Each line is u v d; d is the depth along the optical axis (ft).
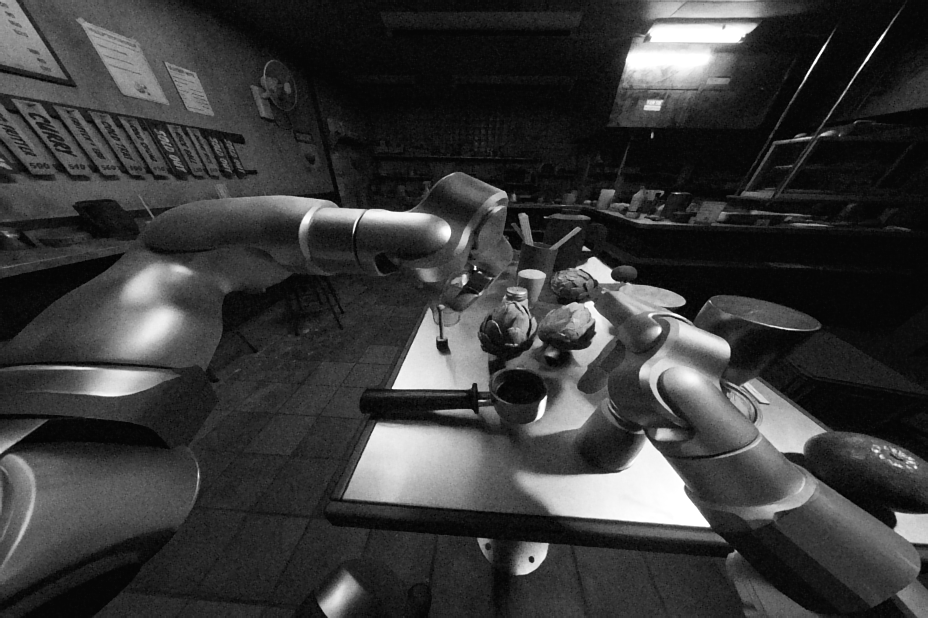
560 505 0.787
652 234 5.865
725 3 4.960
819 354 4.287
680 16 5.384
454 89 9.454
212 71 5.299
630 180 11.629
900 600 0.358
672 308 1.700
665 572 2.485
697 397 0.528
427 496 0.800
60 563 0.271
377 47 7.034
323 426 3.830
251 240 0.521
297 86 7.615
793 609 0.407
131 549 0.333
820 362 4.093
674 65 6.436
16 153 3.115
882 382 3.707
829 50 6.588
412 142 12.843
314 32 6.358
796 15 5.259
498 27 5.710
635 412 0.596
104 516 0.305
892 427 4.044
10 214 3.164
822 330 4.993
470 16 5.489
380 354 5.394
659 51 6.309
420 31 5.820
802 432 1.039
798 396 3.998
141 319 0.415
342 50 7.256
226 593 2.295
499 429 1.019
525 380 1.065
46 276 3.459
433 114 12.134
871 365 4.054
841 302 6.581
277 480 3.144
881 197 5.997
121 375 0.374
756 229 5.261
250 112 6.199
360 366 5.042
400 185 14.048
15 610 0.248
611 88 7.137
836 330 6.652
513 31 5.735
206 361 0.491
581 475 0.868
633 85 6.689
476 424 1.037
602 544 0.765
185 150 4.849
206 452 3.436
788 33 5.890
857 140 5.416
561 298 2.150
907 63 5.549
